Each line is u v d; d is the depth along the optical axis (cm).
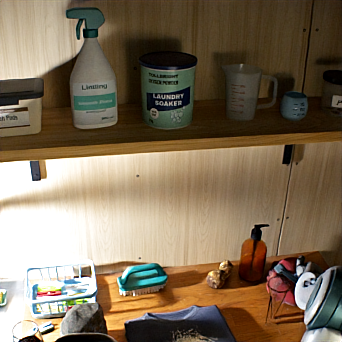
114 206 135.5
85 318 111.4
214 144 103.3
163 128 105.9
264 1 113.6
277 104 121.7
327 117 114.3
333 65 124.8
